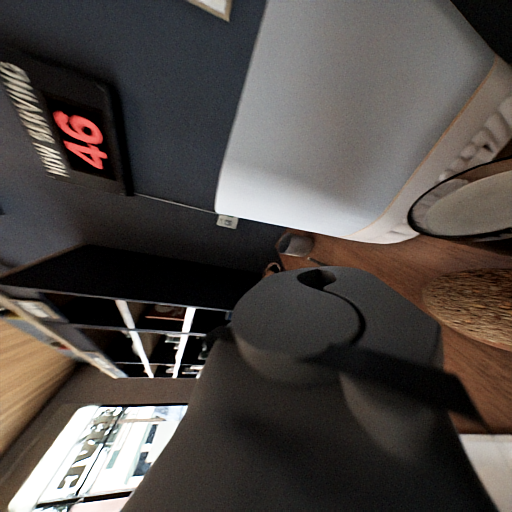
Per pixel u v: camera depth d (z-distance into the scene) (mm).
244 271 973
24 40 363
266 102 112
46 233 747
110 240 787
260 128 118
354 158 140
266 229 762
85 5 334
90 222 711
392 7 99
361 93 118
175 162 548
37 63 357
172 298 633
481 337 122
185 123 475
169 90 425
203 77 410
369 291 55
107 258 739
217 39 369
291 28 96
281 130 121
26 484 1700
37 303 569
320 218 176
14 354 1579
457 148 150
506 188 96
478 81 126
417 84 121
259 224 741
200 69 400
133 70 399
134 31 358
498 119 144
